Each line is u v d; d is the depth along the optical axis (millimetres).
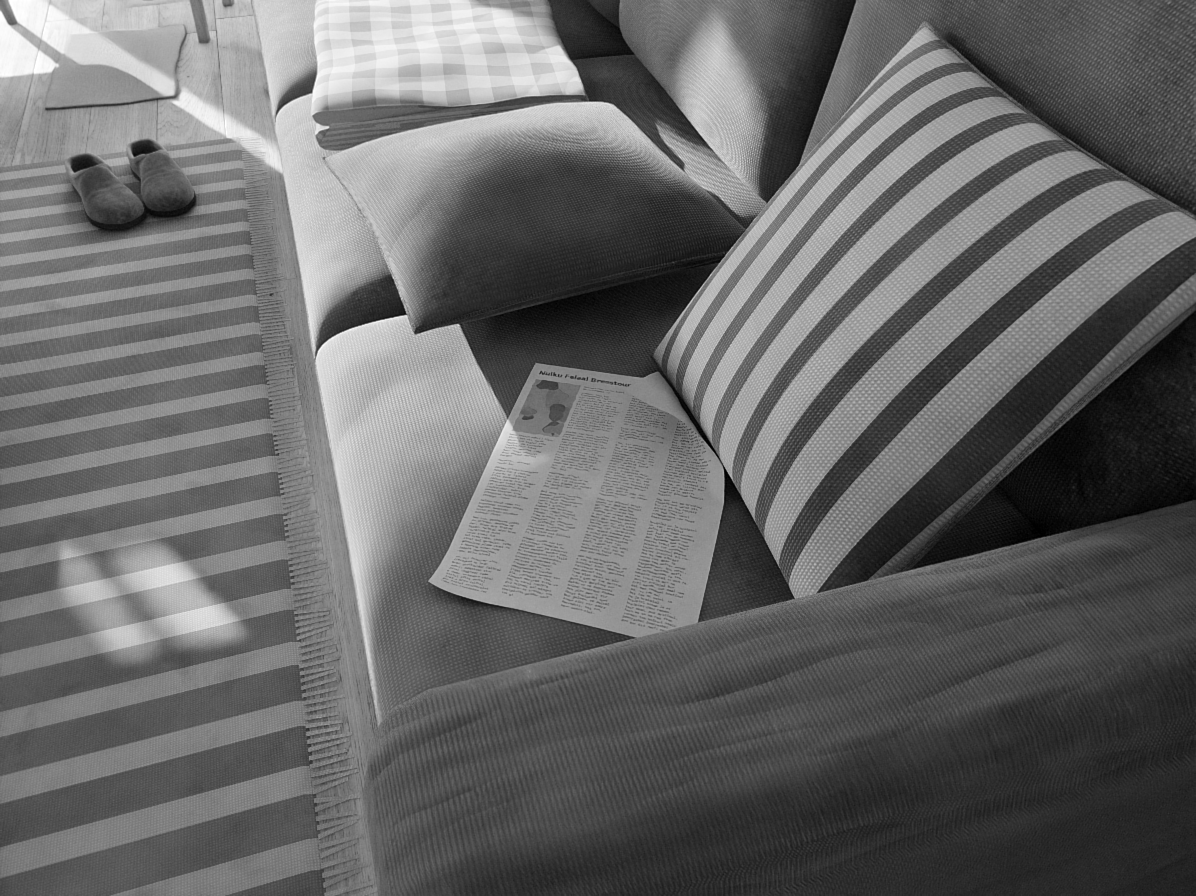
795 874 511
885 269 732
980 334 675
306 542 1431
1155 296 624
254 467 1537
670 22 1359
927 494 698
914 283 712
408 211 1060
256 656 1284
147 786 1154
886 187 759
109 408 1636
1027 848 578
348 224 1226
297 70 1596
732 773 514
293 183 1357
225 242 2006
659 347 998
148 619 1326
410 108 1325
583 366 1013
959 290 690
